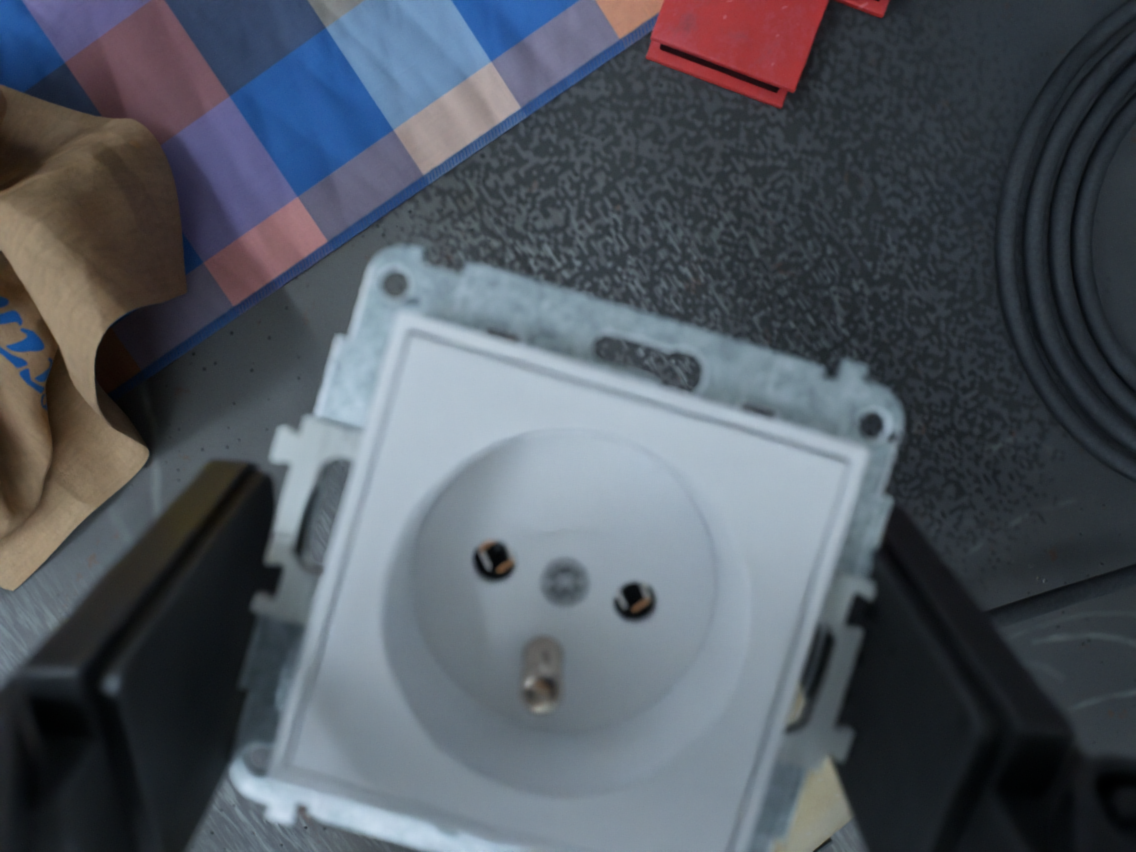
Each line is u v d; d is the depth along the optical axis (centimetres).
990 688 6.8
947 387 30.3
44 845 6.0
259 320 30.3
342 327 30.3
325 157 29.6
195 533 8.0
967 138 29.5
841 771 9.3
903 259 29.9
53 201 23.7
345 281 30.2
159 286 27.0
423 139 29.5
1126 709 31.4
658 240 29.9
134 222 26.1
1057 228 29.1
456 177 29.7
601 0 29.0
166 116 29.5
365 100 29.4
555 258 30.0
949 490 30.7
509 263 30.0
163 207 28.0
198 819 8.1
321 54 29.3
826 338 30.2
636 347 30.2
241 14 29.2
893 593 8.3
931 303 30.0
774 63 27.2
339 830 32.2
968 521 30.8
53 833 6.0
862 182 29.7
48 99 29.5
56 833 6.0
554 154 29.6
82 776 6.2
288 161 29.7
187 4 29.2
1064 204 29.0
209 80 29.4
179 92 29.5
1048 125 29.4
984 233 29.8
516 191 29.8
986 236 29.8
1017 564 30.9
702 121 29.5
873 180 29.6
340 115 29.5
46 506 30.5
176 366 30.5
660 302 30.1
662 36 27.2
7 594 31.4
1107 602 31.0
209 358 30.5
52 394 30.3
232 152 29.6
